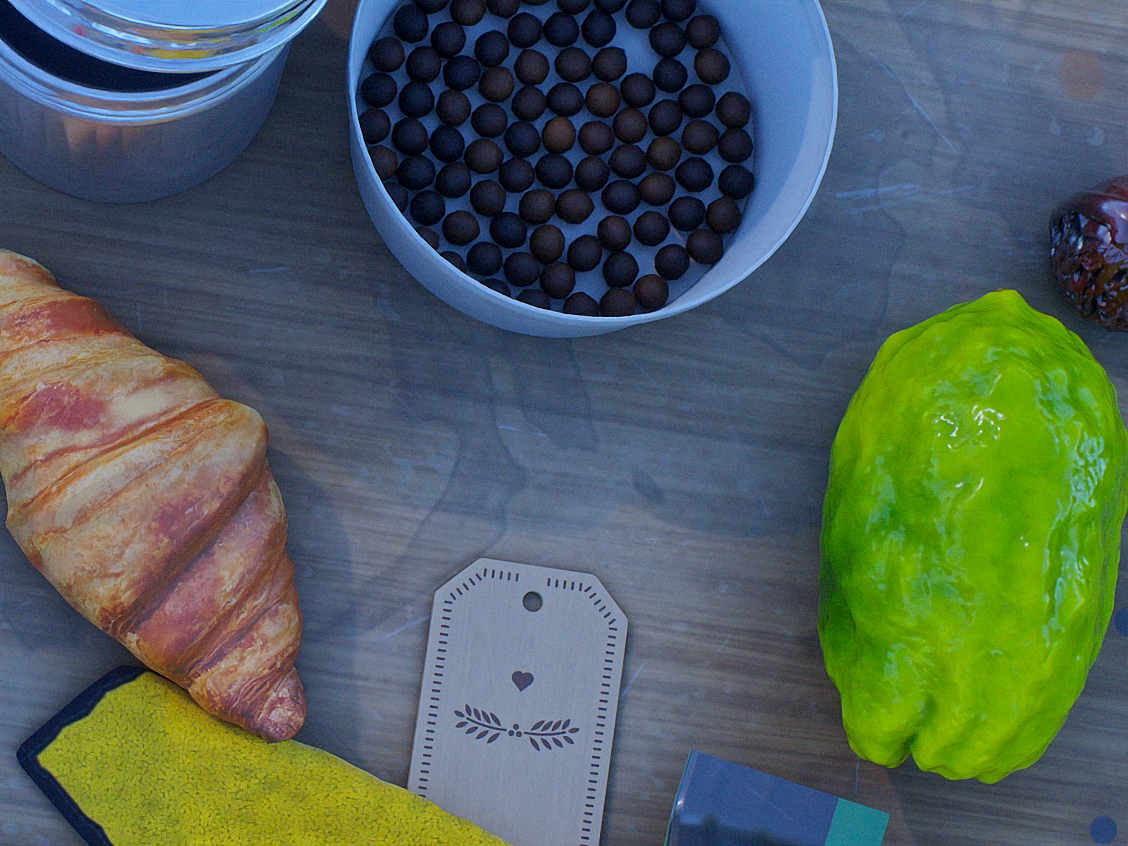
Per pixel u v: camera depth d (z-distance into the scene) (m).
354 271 0.691
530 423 0.687
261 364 0.686
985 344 0.626
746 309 0.695
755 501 0.687
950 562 0.614
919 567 0.621
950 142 0.704
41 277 0.672
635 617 0.681
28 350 0.659
